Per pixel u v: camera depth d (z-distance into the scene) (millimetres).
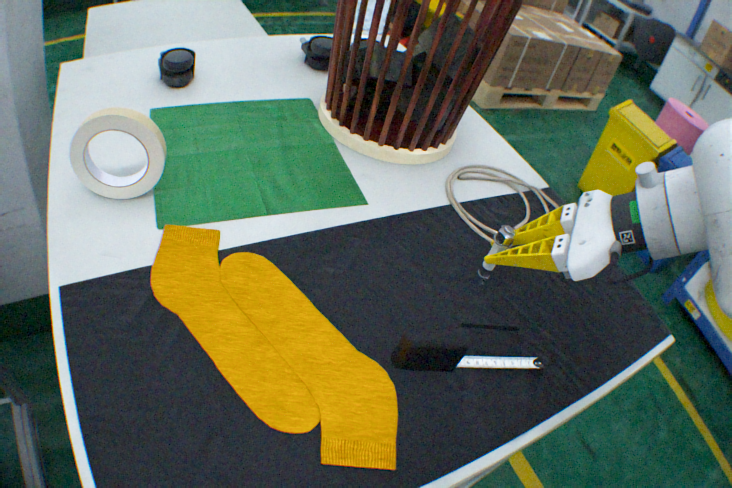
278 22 2726
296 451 377
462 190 669
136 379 379
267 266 496
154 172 494
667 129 2045
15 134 699
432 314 508
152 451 342
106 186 492
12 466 697
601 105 3133
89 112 605
